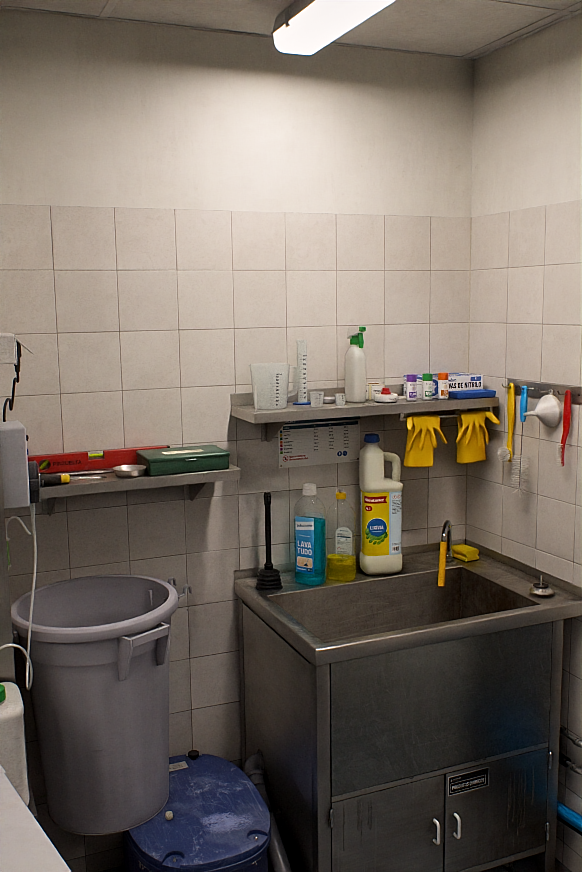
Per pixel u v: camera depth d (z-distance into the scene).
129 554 2.689
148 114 2.532
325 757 2.318
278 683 2.545
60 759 2.317
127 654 2.222
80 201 2.491
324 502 2.928
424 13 2.445
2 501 2.090
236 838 2.321
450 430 3.085
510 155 2.780
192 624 2.801
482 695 2.497
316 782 2.325
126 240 2.557
